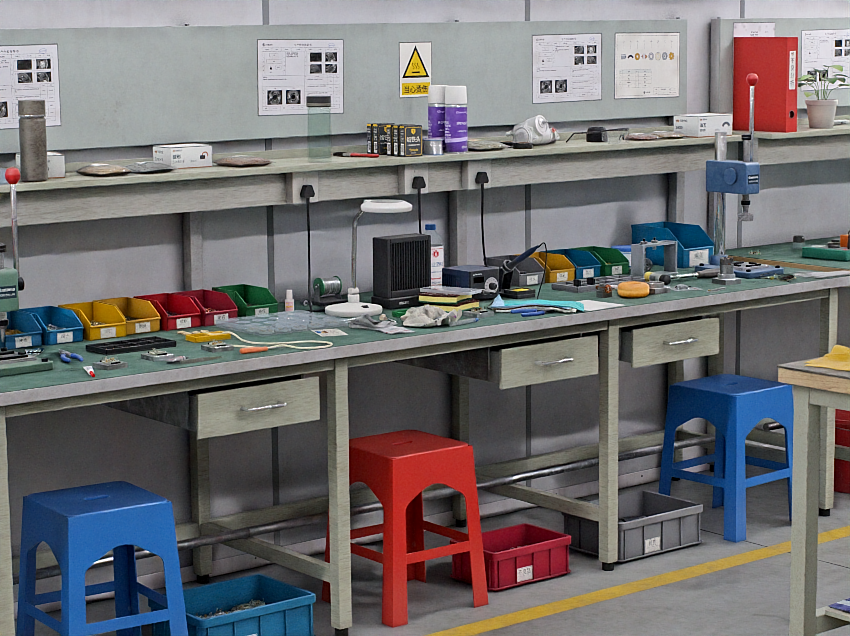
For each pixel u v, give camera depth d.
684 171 6.575
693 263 6.568
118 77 5.397
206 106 5.582
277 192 5.563
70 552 4.727
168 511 4.865
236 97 5.642
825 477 6.429
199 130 5.577
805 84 7.061
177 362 4.866
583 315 5.606
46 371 4.760
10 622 4.622
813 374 4.562
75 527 4.730
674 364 6.901
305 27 5.763
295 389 5.034
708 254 6.609
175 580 4.886
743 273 6.283
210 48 5.569
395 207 5.414
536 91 6.348
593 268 6.334
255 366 4.923
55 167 5.135
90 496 4.915
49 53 5.257
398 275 5.716
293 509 5.936
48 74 5.263
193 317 5.402
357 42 5.886
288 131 5.766
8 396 4.506
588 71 6.479
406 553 5.750
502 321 5.460
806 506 4.654
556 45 6.379
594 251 6.533
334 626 5.255
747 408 6.161
